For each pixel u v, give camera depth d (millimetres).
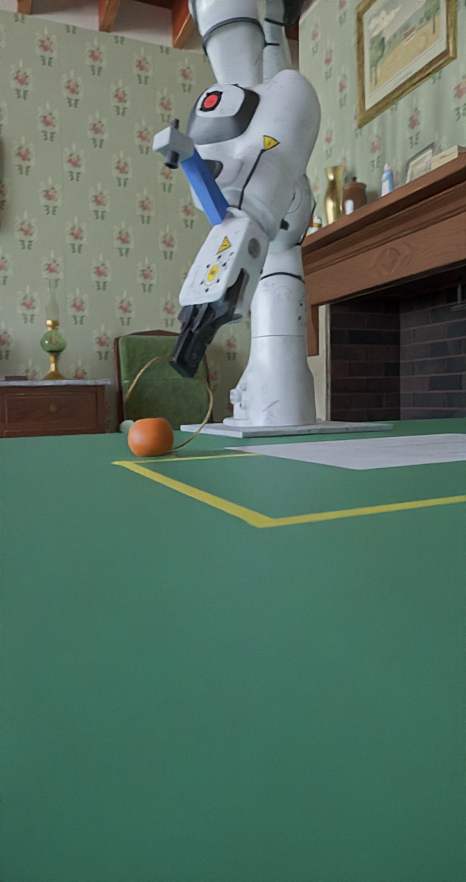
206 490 436
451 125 2245
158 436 682
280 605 193
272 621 179
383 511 344
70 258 3266
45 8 3160
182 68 3475
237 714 127
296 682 141
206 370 3446
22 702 134
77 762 111
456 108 2219
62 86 3211
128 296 3405
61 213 3237
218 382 3651
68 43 3214
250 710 128
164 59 3430
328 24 3000
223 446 828
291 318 1126
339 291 2845
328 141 3034
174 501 392
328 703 131
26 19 3124
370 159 2714
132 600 200
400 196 2167
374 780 104
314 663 150
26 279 3179
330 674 144
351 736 118
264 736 118
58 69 3199
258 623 178
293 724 123
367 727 121
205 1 893
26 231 3169
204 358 3459
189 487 449
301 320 1141
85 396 2883
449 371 2924
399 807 97
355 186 2596
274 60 1098
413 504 363
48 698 135
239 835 92
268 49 1093
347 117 2871
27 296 3185
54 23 3181
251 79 933
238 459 650
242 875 84
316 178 3153
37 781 106
